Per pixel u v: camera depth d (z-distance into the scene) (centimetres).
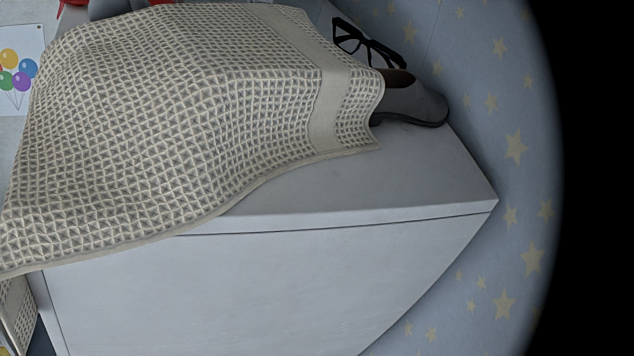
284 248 32.8
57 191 31.4
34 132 36.6
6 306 32.3
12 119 121.3
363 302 42.2
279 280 36.7
